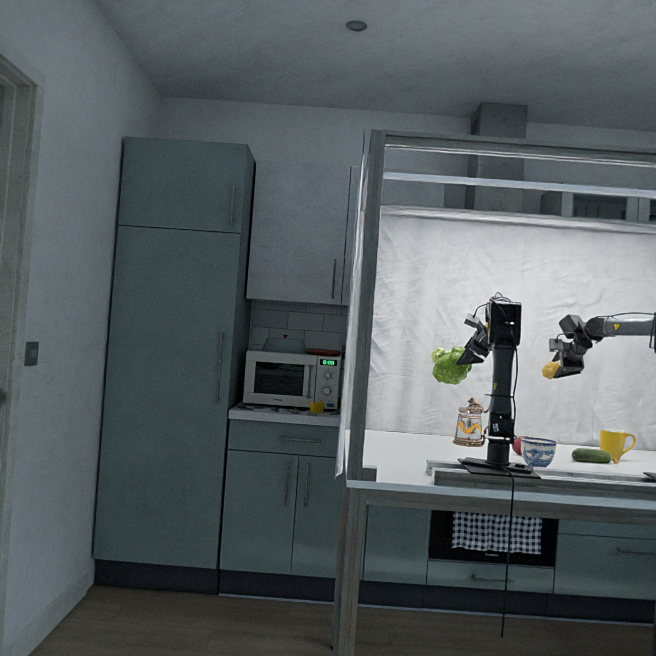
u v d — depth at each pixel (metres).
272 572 2.911
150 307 2.932
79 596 2.791
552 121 3.476
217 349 2.927
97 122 2.652
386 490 1.658
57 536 2.545
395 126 3.518
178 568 2.979
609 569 2.897
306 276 3.179
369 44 2.728
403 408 2.604
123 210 2.940
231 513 2.916
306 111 3.524
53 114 2.243
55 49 2.218
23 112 2.064
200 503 2.918
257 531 2.914
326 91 3.292
